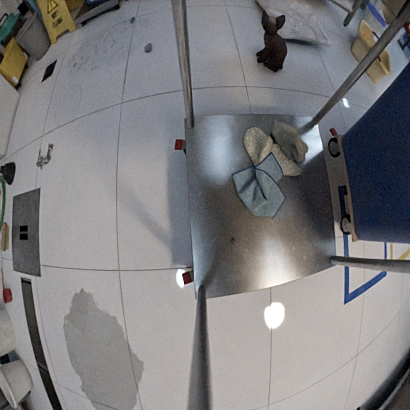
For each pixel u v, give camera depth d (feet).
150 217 2.093
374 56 0.641
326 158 2.199
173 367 1.846
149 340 1.895
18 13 1.557
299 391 1.743
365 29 2.271
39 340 1.795
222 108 2.279
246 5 2.649
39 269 1.977
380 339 1.747
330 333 1.861
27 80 2.559
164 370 1.838
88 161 2.194
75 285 1.965
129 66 2.403
